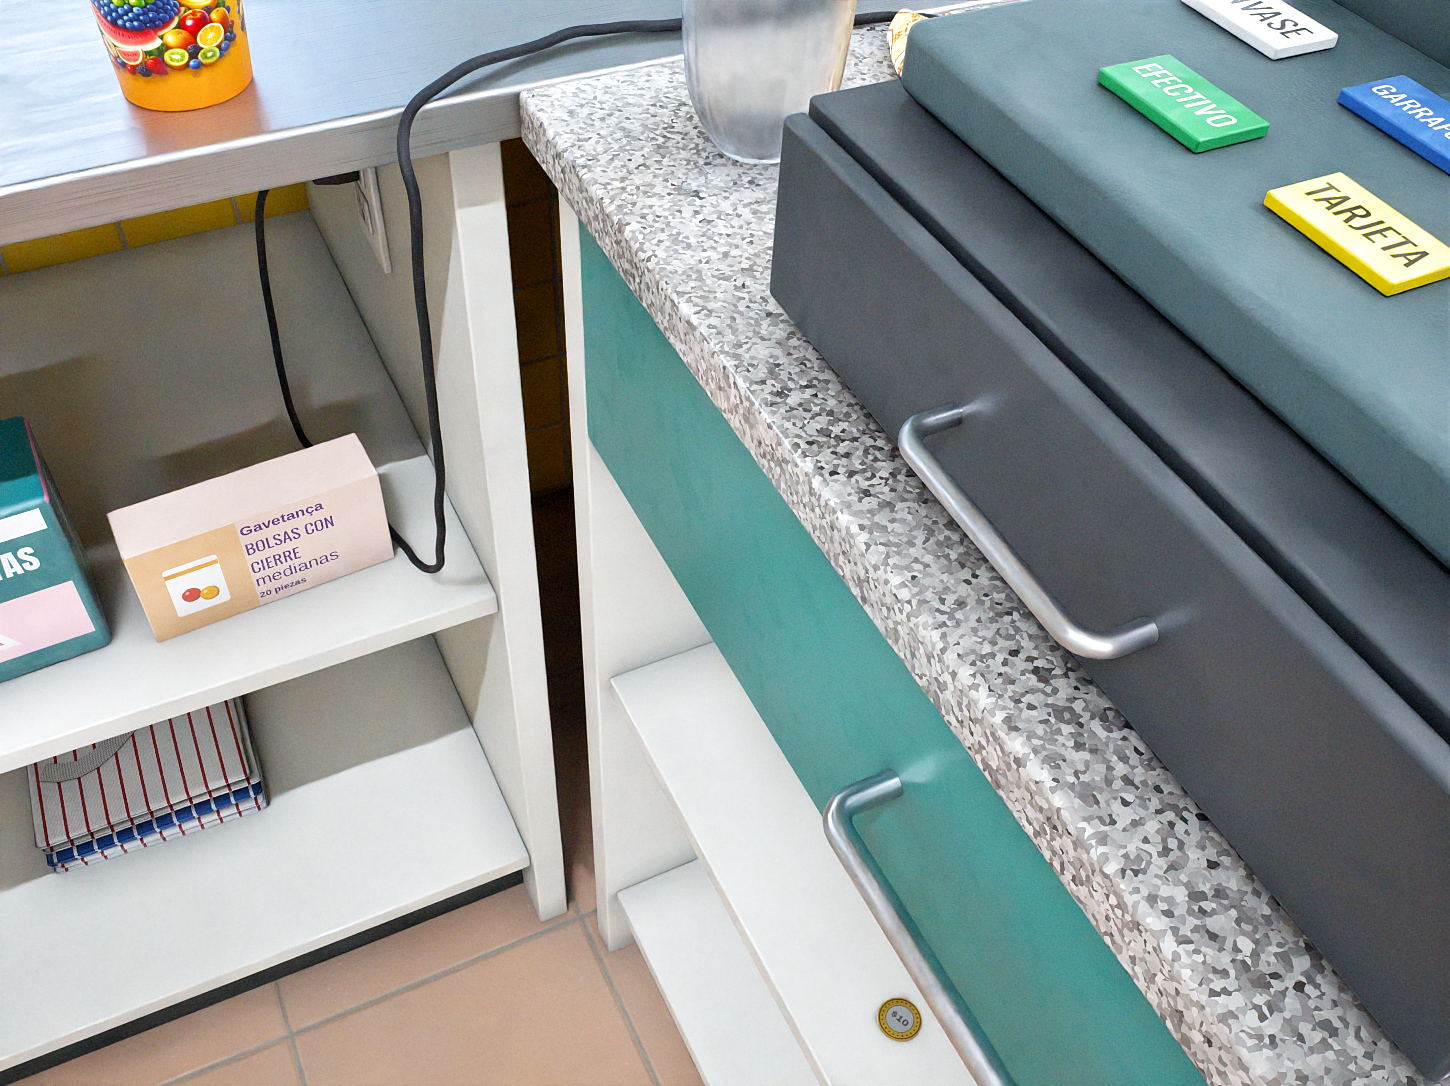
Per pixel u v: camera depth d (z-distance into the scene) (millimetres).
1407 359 337
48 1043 1115
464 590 987
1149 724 382
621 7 736
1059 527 394
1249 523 337
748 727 973
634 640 982
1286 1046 338
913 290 429
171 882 1222
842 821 517
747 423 518
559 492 1773
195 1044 1237
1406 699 305
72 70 662
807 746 618
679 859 1252
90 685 911
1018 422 397
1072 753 399
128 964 1165
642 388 682
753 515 592
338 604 972
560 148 631
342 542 967
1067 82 433
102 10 603
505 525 925
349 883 1231
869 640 518
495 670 1106
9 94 644
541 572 1672
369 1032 1254
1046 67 439
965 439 428
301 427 1065
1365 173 402
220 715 1278
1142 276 390
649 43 707
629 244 581
